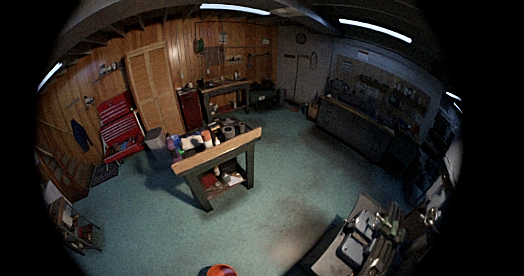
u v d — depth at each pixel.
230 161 1.615
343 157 2.064
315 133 2.694
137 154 2.182
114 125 1.533
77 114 1.056
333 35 1.764
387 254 0.205
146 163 2.004
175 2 0.612
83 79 0.934
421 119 0.914
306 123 3.028
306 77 3.133
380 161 1.700
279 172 1.916
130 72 1.383
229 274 0.808
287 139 2.548
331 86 2.250
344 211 1.263
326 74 2.620
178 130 2.467
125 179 1.636
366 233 0.415
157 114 2.046
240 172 1.667
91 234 0.498
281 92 3.768
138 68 1.451
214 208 1.461
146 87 1.699
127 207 1.234
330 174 1.798
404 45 0.684
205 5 1.065
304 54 2.856
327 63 2.466
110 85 1.479
